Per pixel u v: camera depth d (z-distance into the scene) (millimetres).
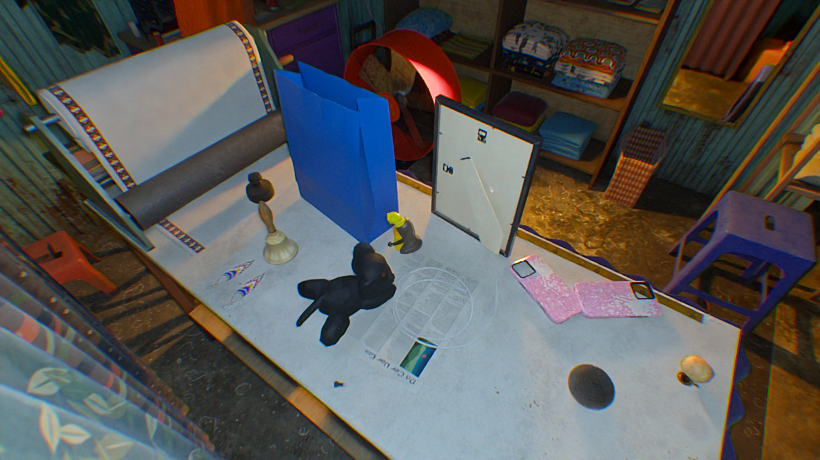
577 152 2228
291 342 766
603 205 2189
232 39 1010
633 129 2227
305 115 799
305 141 859
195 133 1016
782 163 1643
